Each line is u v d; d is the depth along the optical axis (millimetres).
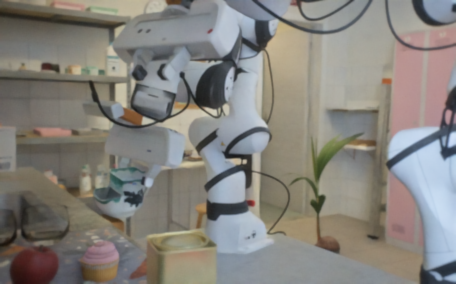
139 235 3879
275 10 733
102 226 1082
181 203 4061
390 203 3979
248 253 1307
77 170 3573
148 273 605
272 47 5354
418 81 3724
